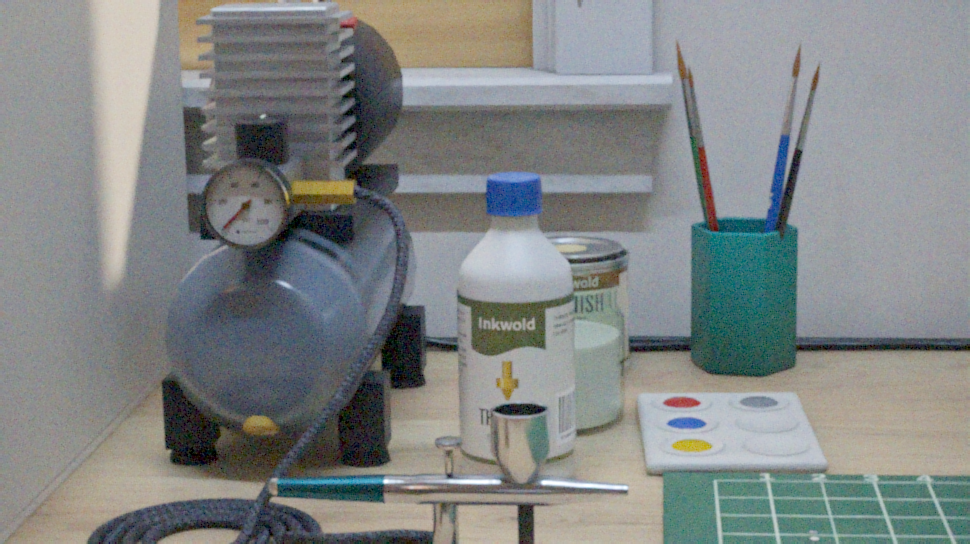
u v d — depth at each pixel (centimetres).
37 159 90.1
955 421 101.9
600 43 117.2
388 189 108.2
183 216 117.8
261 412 92.0
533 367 89.7
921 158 118.4
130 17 105.9
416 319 109.4
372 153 108.9
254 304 90.8
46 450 91.5
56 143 92.9
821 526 85.0
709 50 118.3
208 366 91.7
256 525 84.4
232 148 95.5
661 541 84.3
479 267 89.8
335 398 87.0
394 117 108.5
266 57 94.4
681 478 92.1
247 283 90.9
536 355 89.6
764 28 117.7
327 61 94.6
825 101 118.3
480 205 121.6
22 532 87.0
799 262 120.5
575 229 121.4
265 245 92.5
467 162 119.8
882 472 93.5
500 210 89.8
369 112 99.2
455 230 122.1
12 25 86.6
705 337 112.5
